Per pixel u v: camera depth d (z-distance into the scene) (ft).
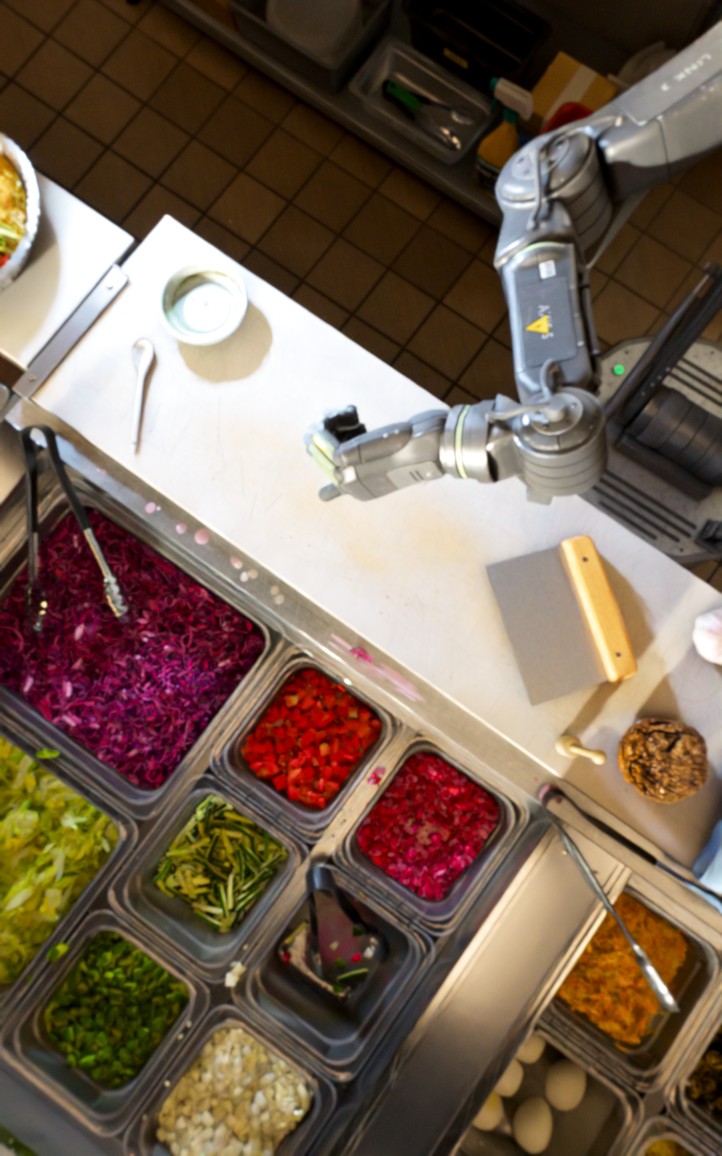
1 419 2.458
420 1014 2.209
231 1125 2.391
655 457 4.589
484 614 2.333
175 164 5.865
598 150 2.038
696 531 4.659
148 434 2.402
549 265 1.906
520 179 2.029
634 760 2.171
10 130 5.888
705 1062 2.478
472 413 1.733
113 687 2.552
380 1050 2.311
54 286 2.513
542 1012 2.212
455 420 1.740
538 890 2.265
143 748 2.559
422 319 5.708
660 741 2.170
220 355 2.442
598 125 2.027
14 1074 2.341
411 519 2.372
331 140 5.909
